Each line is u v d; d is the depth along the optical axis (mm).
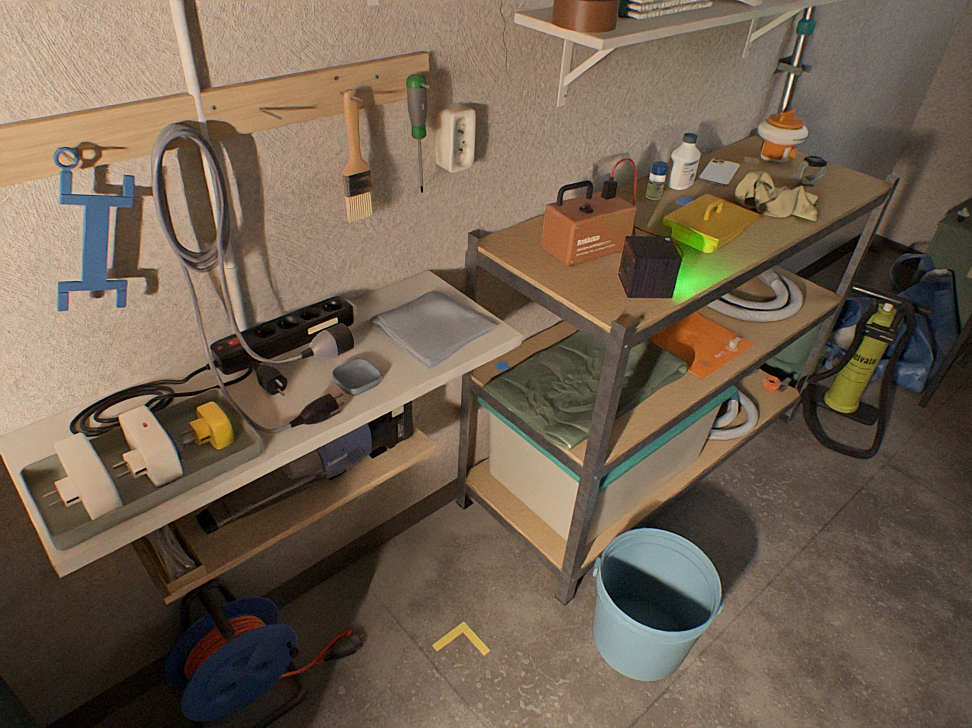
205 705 1422
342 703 1577
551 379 1713
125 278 1060
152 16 908
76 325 1046
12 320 982
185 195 1057
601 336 1311
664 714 1597
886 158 3058
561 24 1212
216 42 976
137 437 958
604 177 1745
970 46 2806
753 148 2031
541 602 1805
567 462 1552
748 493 2137
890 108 2792
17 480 985
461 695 1606
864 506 2120
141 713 1537
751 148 2030
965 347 2502
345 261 1328
